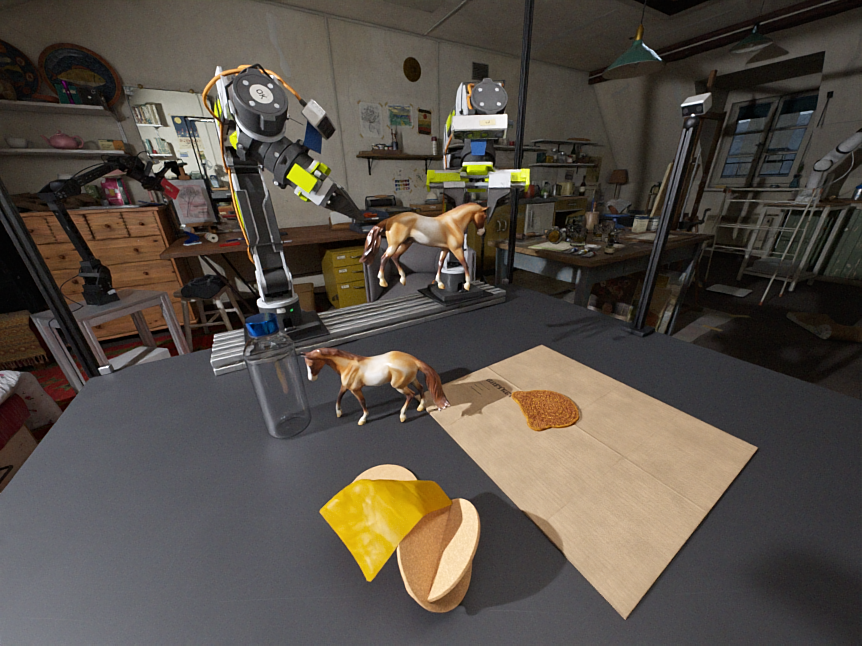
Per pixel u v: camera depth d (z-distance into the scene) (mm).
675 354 731
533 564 338
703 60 3515
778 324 2500
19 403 1394
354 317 883
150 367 738
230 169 645
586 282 1554
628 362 705
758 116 4025
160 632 293
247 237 693
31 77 2046
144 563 348
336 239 2467
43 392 1482
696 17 2979
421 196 3754
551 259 1723
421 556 303
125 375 708
